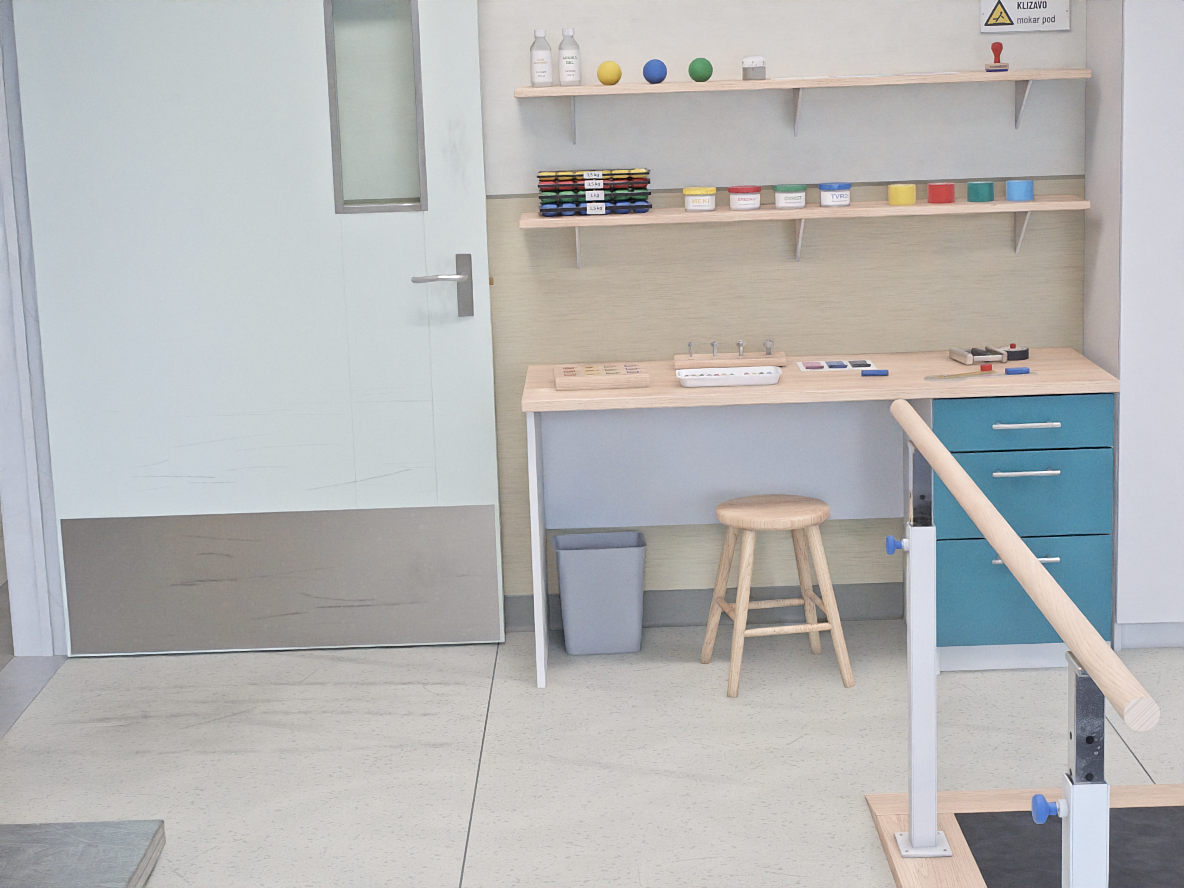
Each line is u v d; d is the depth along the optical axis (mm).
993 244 5894
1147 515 5608
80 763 5103
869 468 5973
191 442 5848
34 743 5260
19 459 5903
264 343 5796
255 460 5858
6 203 5757
